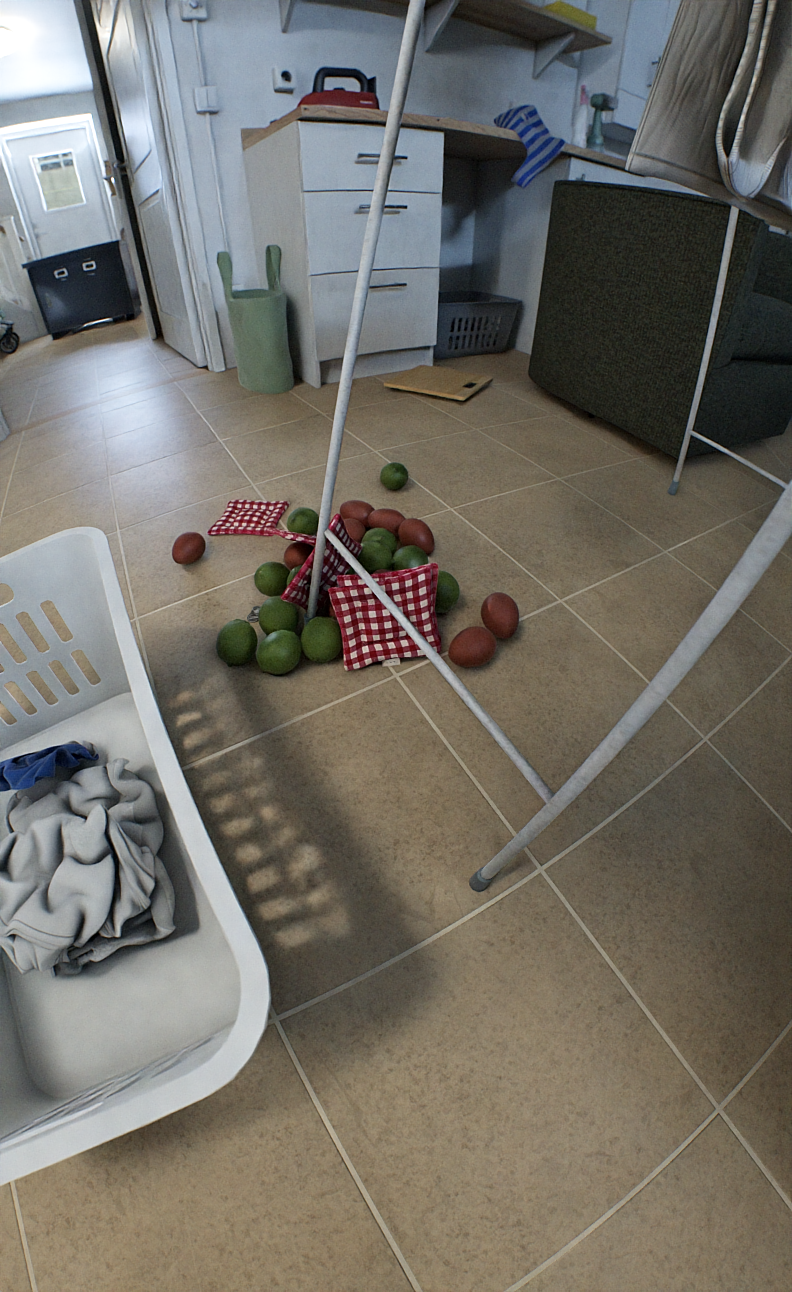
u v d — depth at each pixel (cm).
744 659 68.7
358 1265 24.3
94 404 164.5
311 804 55.6
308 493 102.9
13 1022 35.6
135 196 165.5
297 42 97.8
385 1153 30.9
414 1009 40.1
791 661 68.0
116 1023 37.7
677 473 99.4
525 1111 32.8
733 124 25.6
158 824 50.9
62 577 51.7
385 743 61.1
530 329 182.4
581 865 49.2
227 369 179.8
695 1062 33.6
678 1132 29.5
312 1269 24.0
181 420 140.3
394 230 121.4
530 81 130.4
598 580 81.9
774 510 17.5
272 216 124.2
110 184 322.9
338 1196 28.3
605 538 90.8
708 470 115.5
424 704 65.0
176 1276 22.9
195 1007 39.5
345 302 133.6
